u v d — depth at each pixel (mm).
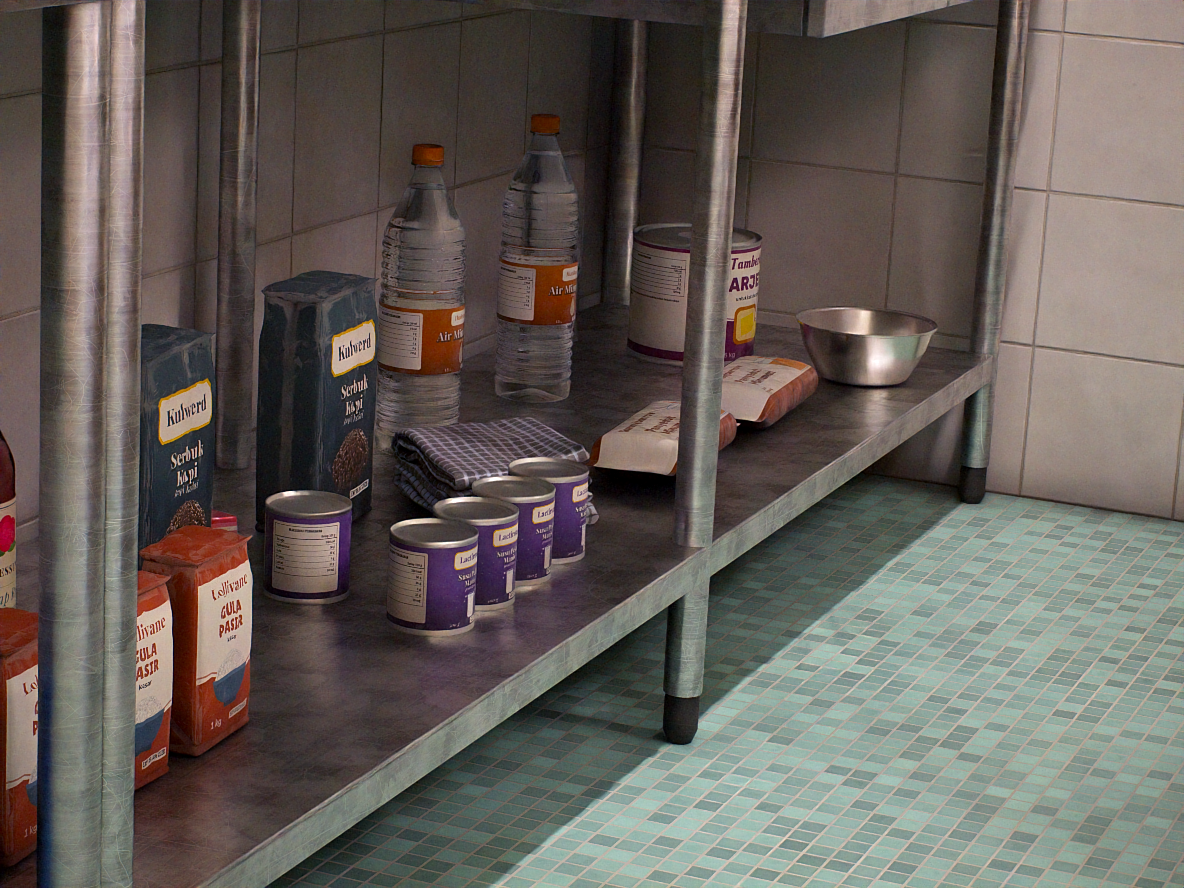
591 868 2465
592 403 3264
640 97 3765
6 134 2561
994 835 2589
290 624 2427
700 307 2665
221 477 2870
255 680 2284
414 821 2547
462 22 3394
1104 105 3600
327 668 2322
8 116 2560
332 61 3108
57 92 1581
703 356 2675
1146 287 3626
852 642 3114
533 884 2425
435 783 2640
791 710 2888
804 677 2990
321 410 2637
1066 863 2534
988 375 3629
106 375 1636
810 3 2745
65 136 1585
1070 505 3720
